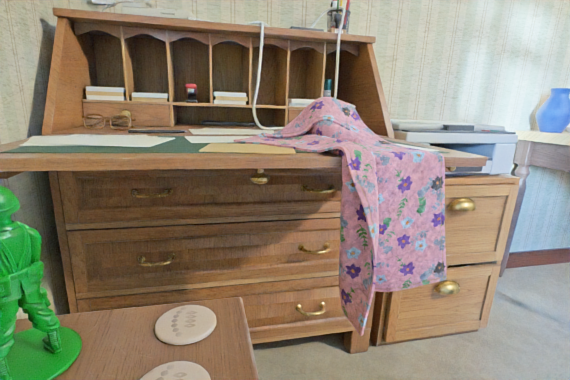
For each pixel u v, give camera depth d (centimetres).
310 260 102.5
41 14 89.4
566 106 144.6
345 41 106.4
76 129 86.0
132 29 95.8
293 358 113.6
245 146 63.3
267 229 95.5
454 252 113.0
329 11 115.1
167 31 98.0
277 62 121.8
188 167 50.8
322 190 91.3
